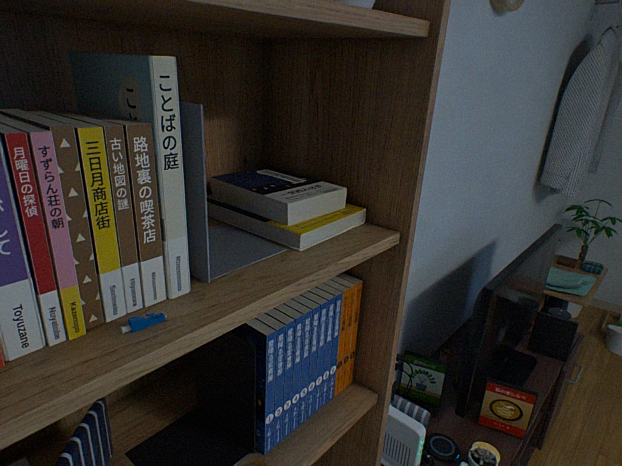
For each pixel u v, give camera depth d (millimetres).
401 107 504
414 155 508
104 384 282
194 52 547
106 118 332
